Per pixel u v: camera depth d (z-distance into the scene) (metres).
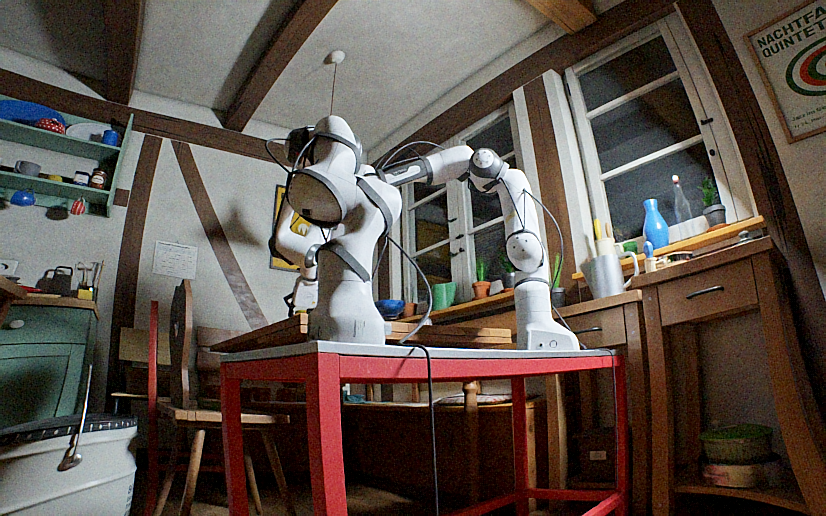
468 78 2.789
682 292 1.175
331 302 0.821
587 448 1.501
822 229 1.149
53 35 1.967
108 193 2.038
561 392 1.604
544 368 0.976
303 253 1.405
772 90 1.304
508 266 2.219
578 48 2.111
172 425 2.149
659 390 1.172
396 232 3.207
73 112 2.151
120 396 1.742
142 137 2.428
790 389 0.872
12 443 0.898
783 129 1.259
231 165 2.855
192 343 2.392
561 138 2.142
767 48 1.329
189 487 1.037
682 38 1.683
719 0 1.492
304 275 1.521
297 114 3.061
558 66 2.223
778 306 0.929
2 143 1.931
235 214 2.800
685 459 1.380
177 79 2.435
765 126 1.323
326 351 0.599
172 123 2.597
